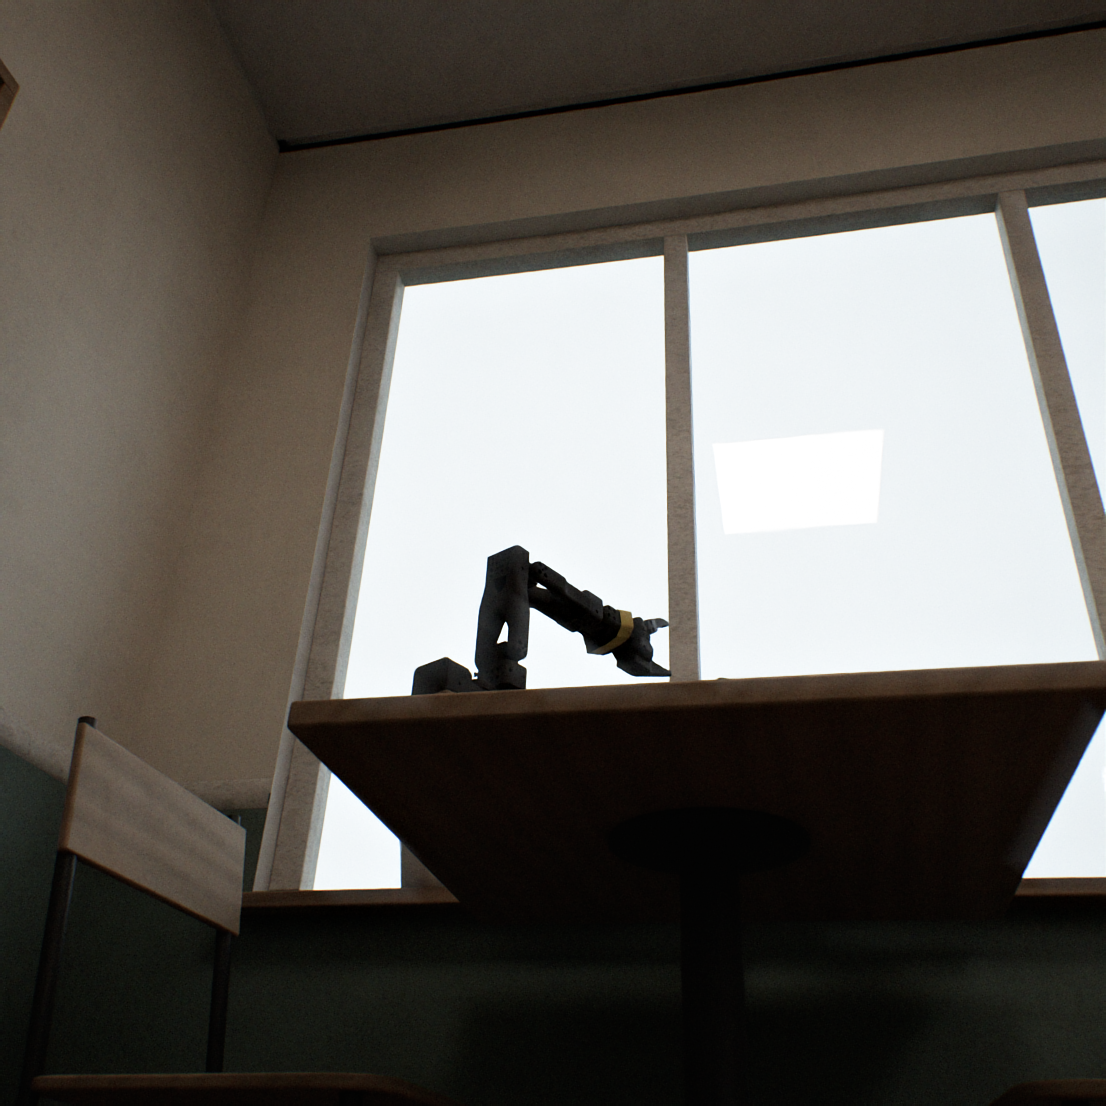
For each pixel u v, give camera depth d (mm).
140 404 2063
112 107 2052
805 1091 1472
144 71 2171
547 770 1072
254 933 1730
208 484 2237
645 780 1085
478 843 1271
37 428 1770
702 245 2445
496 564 1278
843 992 1525
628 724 972
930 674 915
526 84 2601
